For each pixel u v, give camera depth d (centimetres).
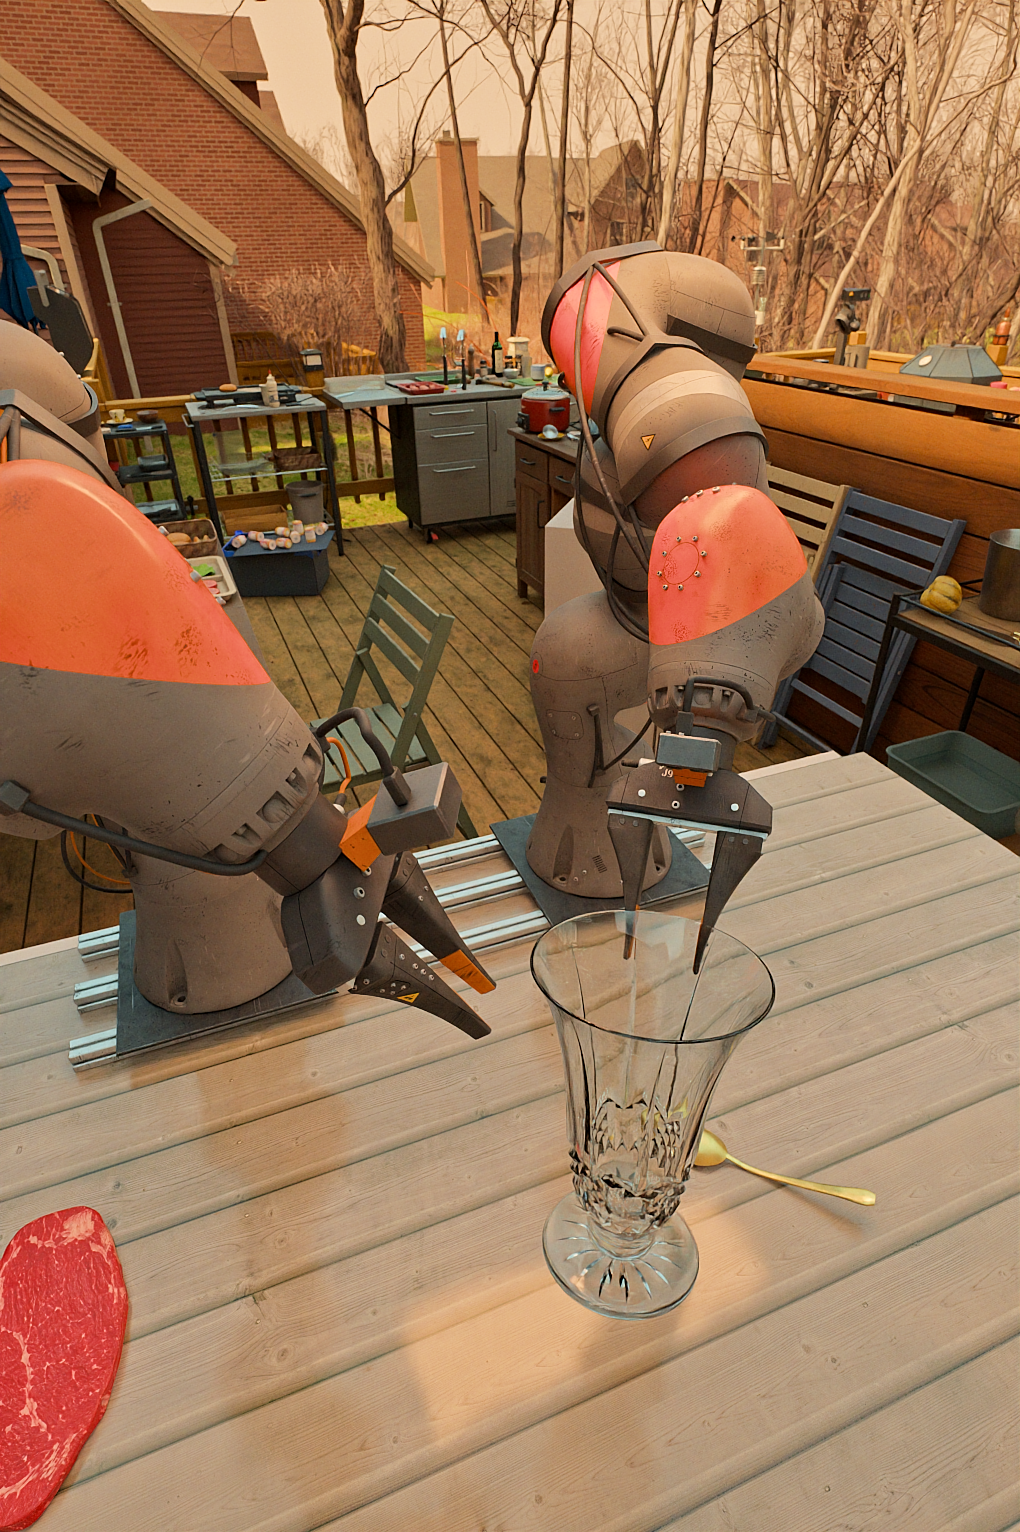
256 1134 98.0
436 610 435.8
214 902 104.8
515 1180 92.5
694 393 73.7
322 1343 79.0
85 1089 103.9
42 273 573.0
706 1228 87.5
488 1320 80.4
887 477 255.0
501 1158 94.8
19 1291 81.9
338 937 42.7
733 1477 69.8
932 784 217.6
